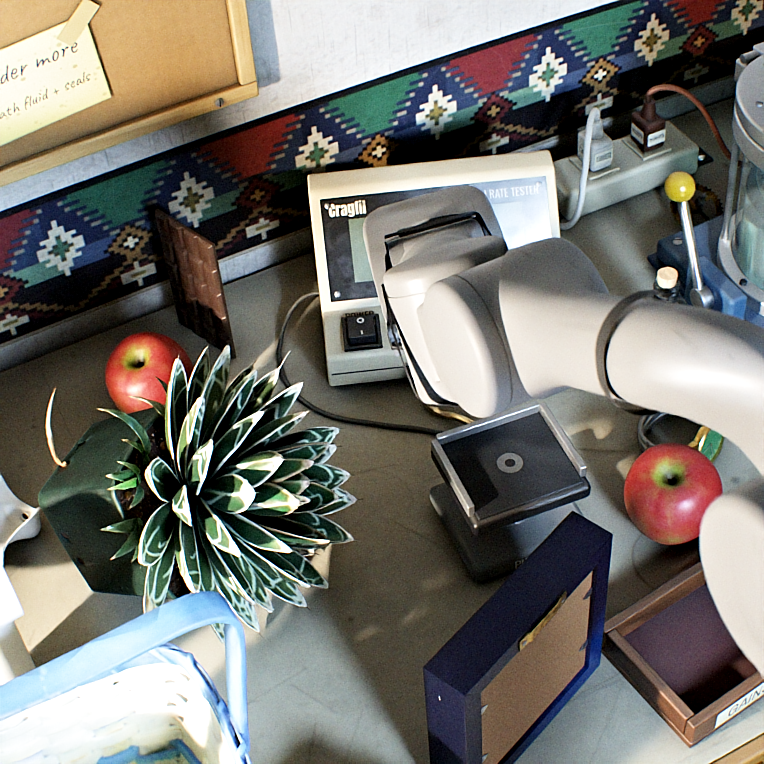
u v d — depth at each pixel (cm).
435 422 107.4
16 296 111.5
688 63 130.3
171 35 101.8
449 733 78.6
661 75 129.7
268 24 106.3
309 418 108.7
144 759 85.9
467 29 115.6
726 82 134.4
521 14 117.2
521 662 79.7
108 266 114.0
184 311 115.2
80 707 81.1
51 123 101.8
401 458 105.1
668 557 96.8
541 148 128.5
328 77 112.3
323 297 110.7
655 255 117.7
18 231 107.6
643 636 91.5
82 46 98.7
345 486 103.6
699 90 133.4
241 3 102.2
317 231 109.5
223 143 111.6
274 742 88.8
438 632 93.9
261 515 88.6
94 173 107.6
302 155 116.2
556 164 123.9
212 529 85.9
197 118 108.9
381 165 120.9
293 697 91.1
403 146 120.7
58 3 95.8
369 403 109.3
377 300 110.8
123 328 117.5
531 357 58.2
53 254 110.6
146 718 84.0
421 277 66.9
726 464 102.3
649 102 121.4
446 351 61.9
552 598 78.2
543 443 96.3
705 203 123.8
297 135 114.6
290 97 111.8
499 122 124.1
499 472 94.8
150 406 105.5
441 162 110.3
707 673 89.1
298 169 116.9
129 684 82.0
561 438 95.6
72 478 91.8
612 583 95.7
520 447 96.2
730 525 43.1
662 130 122.7
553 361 56.1
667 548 97.4
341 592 96.8
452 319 60.6
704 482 93.3
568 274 59.9
